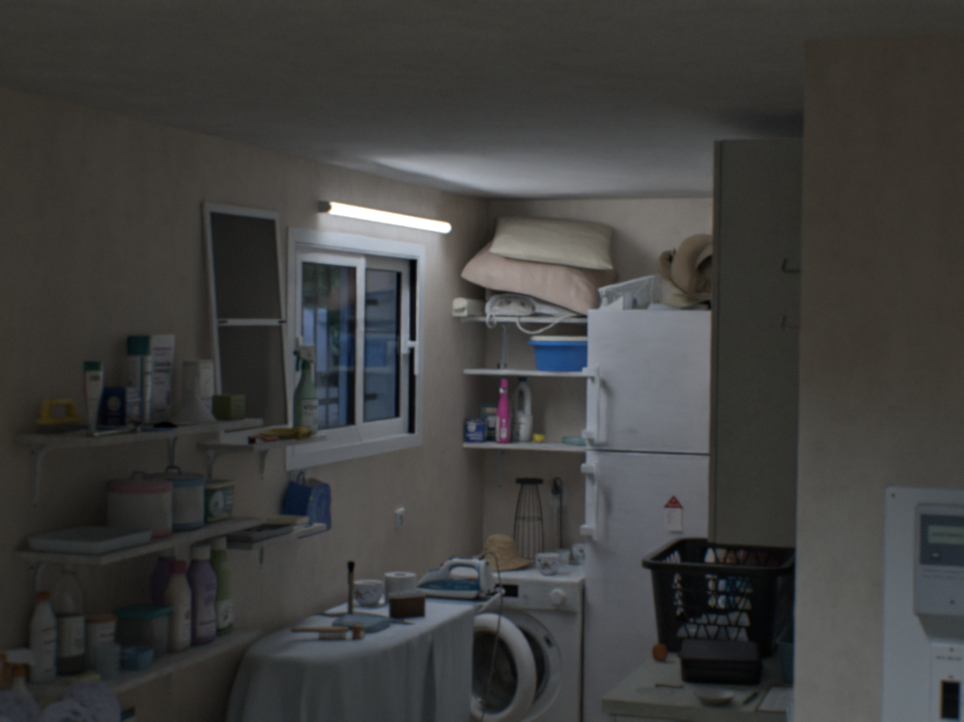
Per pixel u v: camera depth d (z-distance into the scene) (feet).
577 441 22.975
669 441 21.268
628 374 21.429
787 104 13.264
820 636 10.298
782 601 16.342
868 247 10.174
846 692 10.253
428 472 22.067
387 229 20.511
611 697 14.228
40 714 11.719
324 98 13.264
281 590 17.791
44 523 13.488
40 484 13.424
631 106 13.509
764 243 13.691
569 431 23.873
